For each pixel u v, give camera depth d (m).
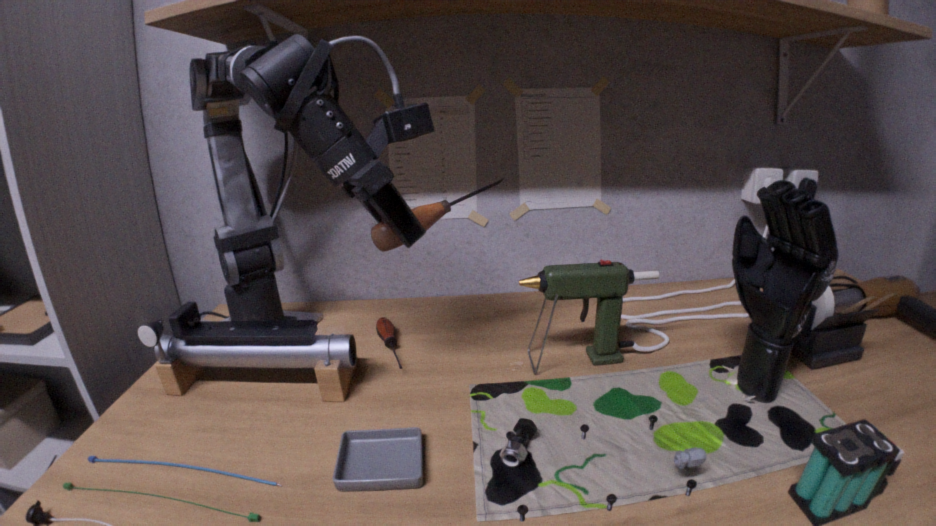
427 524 0.328
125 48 0.592
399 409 0.485
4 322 0.578
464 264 0.783
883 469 0.248
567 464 0.386
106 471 0.352
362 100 0.682
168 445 0.404
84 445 0.384
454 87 0.680
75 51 0.479
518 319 0.692
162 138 0.682
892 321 0.558
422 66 0.667
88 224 0.537
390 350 0.616
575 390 0.502
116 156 0.599
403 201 0.416
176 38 0.623
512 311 0.721
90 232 0.542
